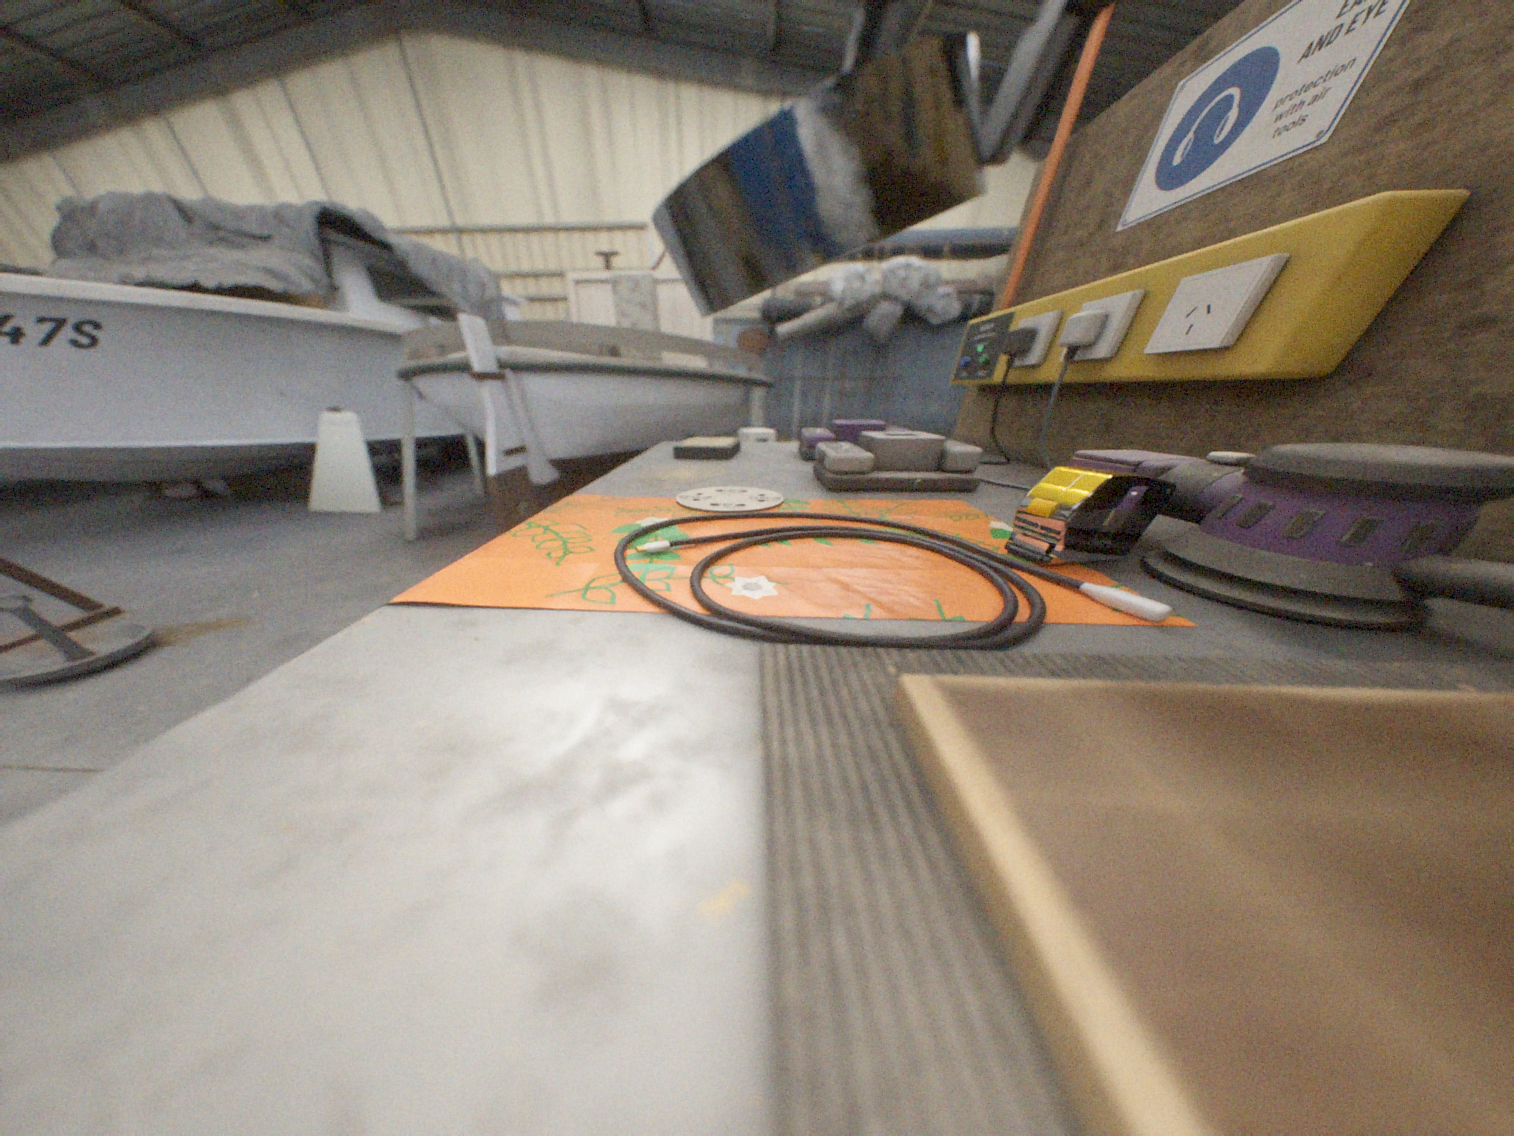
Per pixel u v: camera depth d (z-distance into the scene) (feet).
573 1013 0.295
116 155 18.194
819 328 16.985
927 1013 0.277
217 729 0.543
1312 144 1.227
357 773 0.480
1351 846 0.324
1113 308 1.603
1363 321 1.088
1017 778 0.382
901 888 0.347
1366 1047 0.226
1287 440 1.263
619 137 17.044
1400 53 1.065
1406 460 0.672
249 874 0.380
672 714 0.566
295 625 5.315
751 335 20.507
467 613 0.824
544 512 1.477
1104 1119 0.220
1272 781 0.378
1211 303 1.260
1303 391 1.230
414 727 0.546
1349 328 1.098
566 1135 0.247
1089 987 0.250
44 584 4.983
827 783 0.441
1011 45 13.601
